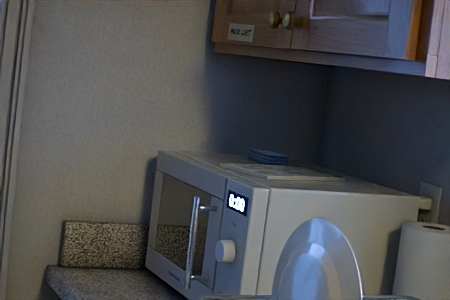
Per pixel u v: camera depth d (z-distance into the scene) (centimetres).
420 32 138.6
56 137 197.0
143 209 207.3
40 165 196.4
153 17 202.0
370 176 203.1
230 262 162.9
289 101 218.3
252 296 144.0
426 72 137.0
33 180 196.3
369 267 169.8
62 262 198.6
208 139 211.3
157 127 206.0
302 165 202.7
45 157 196.6
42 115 195.1
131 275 199.5
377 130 201.9
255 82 214.1
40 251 199.0
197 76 208.1
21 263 197.7
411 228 162.2
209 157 195.3
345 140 213.4
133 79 202.2
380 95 201.8
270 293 162.1
